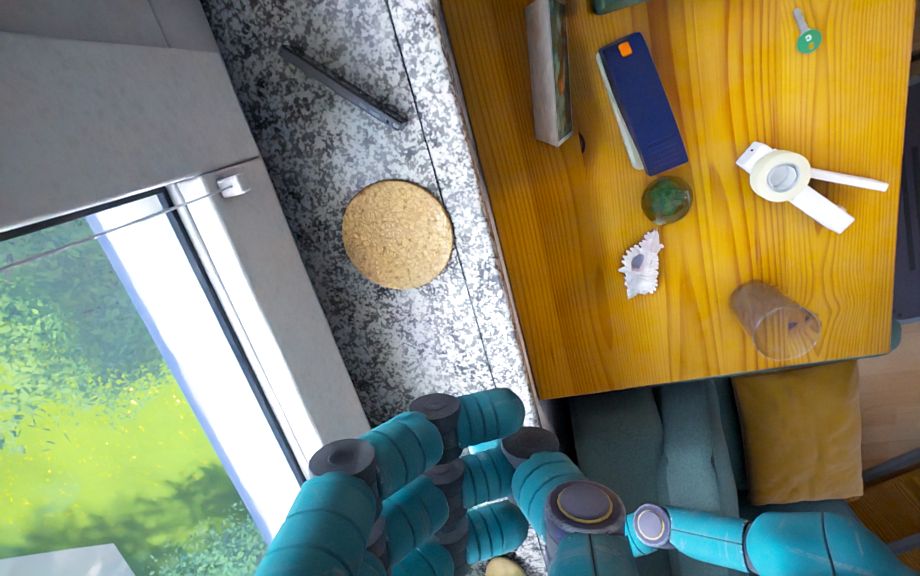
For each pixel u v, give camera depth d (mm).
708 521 398
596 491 217
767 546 341
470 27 580
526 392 458
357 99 350
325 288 443
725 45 552
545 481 234
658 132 514
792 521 349
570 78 587
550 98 521
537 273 691
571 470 240
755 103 571
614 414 858
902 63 538
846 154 579
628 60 513
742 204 617
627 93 517
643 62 510
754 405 999
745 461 1091
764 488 1072
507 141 626
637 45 511
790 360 690
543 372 753
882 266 623
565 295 698
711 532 390
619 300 690
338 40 359
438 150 381
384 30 352
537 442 263
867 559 322
